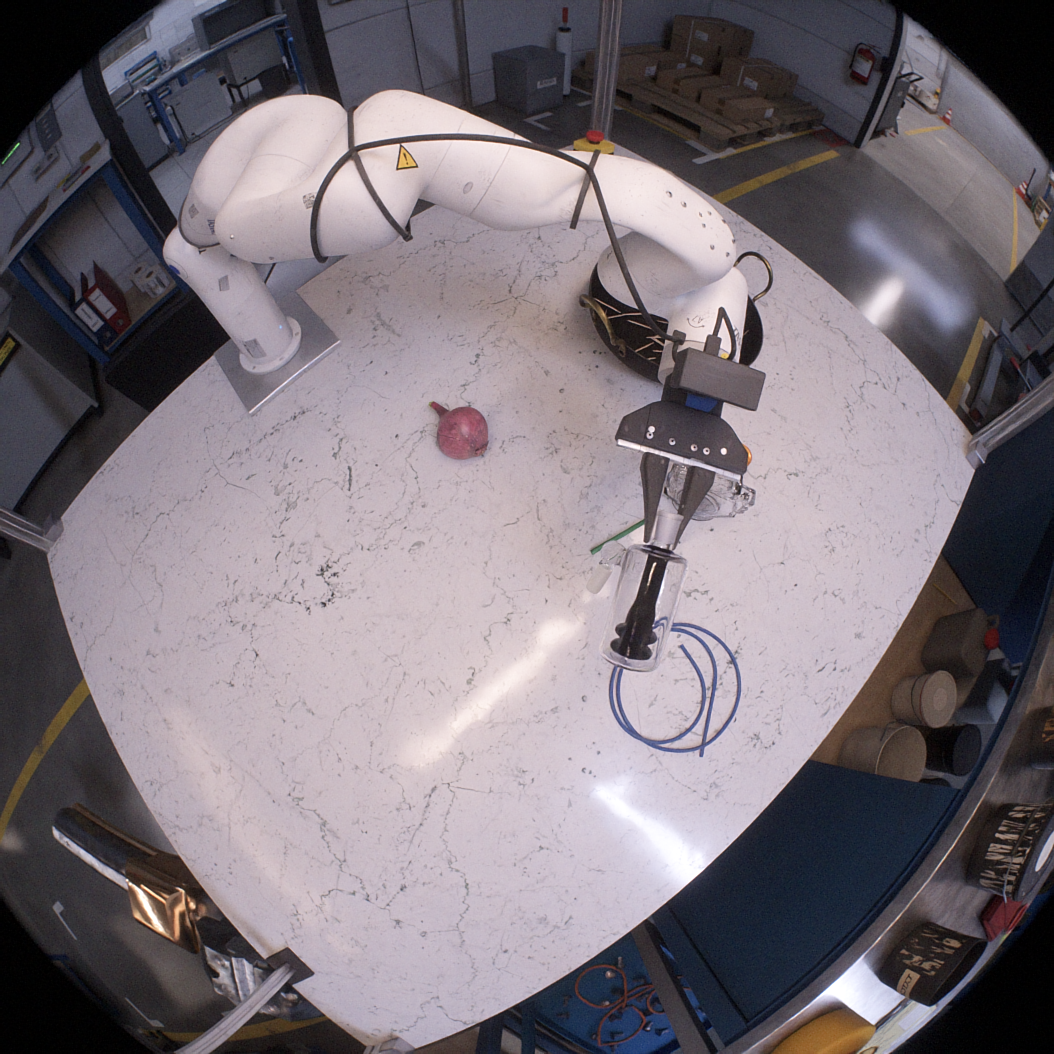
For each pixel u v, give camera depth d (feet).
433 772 1.858
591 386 2.366
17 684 4.094
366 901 1.667
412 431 2.304
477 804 1.818
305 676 1.972
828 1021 0.894
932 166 8.120
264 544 2.149
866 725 3.539
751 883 2.426
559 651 2.004
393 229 0.956
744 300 1.346
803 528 2.143
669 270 1.164
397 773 1.855
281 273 5.879
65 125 1.960
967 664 3.040
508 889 1.699
